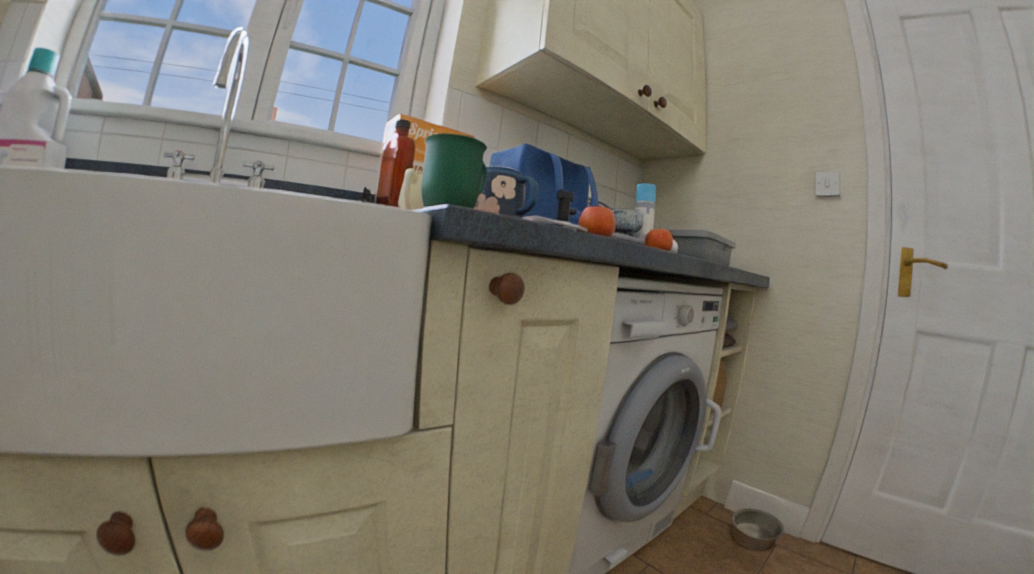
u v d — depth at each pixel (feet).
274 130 2.319
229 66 1.537
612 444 2.302
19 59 0.995
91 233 0.610
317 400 1.066
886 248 2.777
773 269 3.788
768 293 3.825
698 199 4.591
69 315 0.581
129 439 0.693
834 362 3.160
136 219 0.689
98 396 0.637
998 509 1.490
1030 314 1.556
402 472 1.348
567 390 1.906
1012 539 1.271
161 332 0.759
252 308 0.923
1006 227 1.761
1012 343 1.686
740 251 4.123
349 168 2.803
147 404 0.733
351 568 1.219
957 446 1.996
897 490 2.397
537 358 1.742
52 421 0.536
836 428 3.017
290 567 1.067
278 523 1.062
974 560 1.514
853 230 3.060
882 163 2.739
